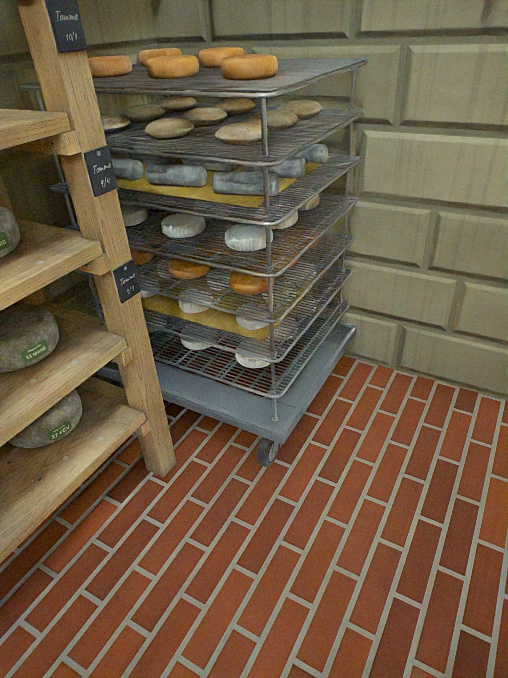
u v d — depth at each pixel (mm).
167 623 978
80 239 894
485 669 884
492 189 1174
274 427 1210
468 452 1304
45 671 917
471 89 1087
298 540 1115
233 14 1257
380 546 1092
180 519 1176
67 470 1003
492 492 1196
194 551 1105
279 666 904
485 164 1153
